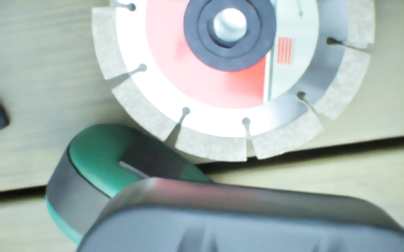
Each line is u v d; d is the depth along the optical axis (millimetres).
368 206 131
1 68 481
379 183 469
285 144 425
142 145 450
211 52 411
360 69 410
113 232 115
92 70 475
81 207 414
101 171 413
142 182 135
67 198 417
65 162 424
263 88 419
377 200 472
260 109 422
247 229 114
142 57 423
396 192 469
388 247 114
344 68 411
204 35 409
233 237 115
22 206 501
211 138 429
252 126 425
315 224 114
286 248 115
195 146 431
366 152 469
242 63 412
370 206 131
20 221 504
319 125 420
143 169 425
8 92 484
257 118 424
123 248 115
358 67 410
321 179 473
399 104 457
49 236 503
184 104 427
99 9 420
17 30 474
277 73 416
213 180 482
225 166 488
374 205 134
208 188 133
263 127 424
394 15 445
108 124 458
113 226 115
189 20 410
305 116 420
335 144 470
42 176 495
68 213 417
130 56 424
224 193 129
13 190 519
